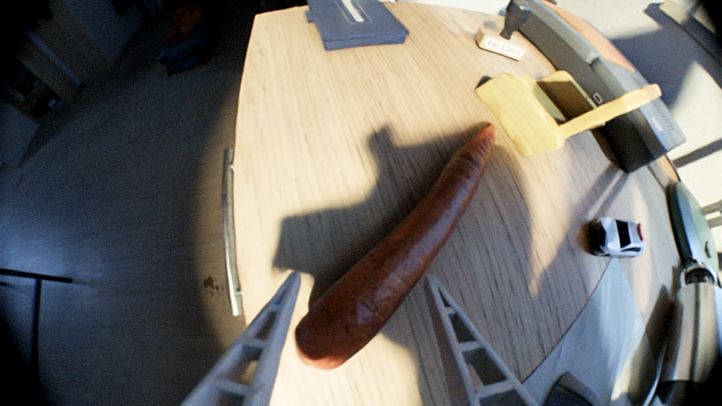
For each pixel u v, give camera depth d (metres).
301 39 0.175
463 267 0.108
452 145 0.136
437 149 0.134
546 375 0.082
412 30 0.193
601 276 0.107
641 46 0.190
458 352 0.053
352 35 0.157
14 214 0.618
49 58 0.736
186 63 1.154
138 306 0.642
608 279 0.105
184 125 1.016
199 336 0.647
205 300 0.707
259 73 0.154
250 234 0.107
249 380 0.609
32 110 0.838
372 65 0.162
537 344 0.091
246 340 0.054
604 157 0.153
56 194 0.759
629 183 0.145
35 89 0.730
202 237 0.801
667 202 0.145
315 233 0.110
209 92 1.118
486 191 0.126
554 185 0.132
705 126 0.122
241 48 1.305
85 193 0.798
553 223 0.121
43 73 0.714
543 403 0.075
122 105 1.083
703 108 0.119
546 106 0.156
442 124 0.143
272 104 0.141
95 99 1.124
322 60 0.162
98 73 1.232
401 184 0.123
